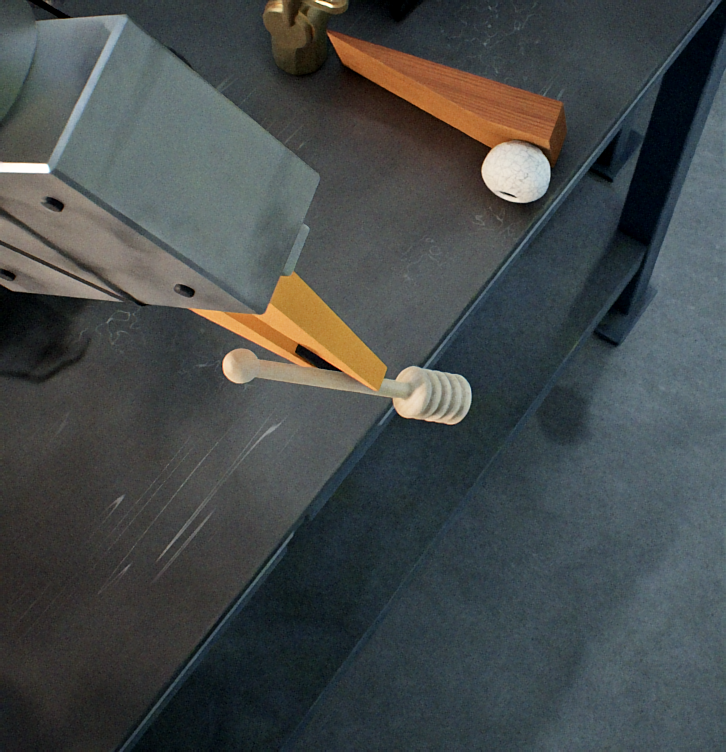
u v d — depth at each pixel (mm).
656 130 1575
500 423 1607
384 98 908
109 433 772
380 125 897
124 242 399
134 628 721
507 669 1654
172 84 392
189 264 401
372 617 1478
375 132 894
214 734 1401
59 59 383
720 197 2030
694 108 1512
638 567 1736
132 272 424
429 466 1571
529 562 1722
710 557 1753
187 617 727
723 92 2128
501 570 1713
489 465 1589
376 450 1573
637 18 968
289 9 851
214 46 913
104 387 786
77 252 423
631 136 2051
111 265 424
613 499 1777
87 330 802
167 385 791
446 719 1617
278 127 887
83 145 369
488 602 1691
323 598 1482
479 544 1726
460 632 1669
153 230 389
